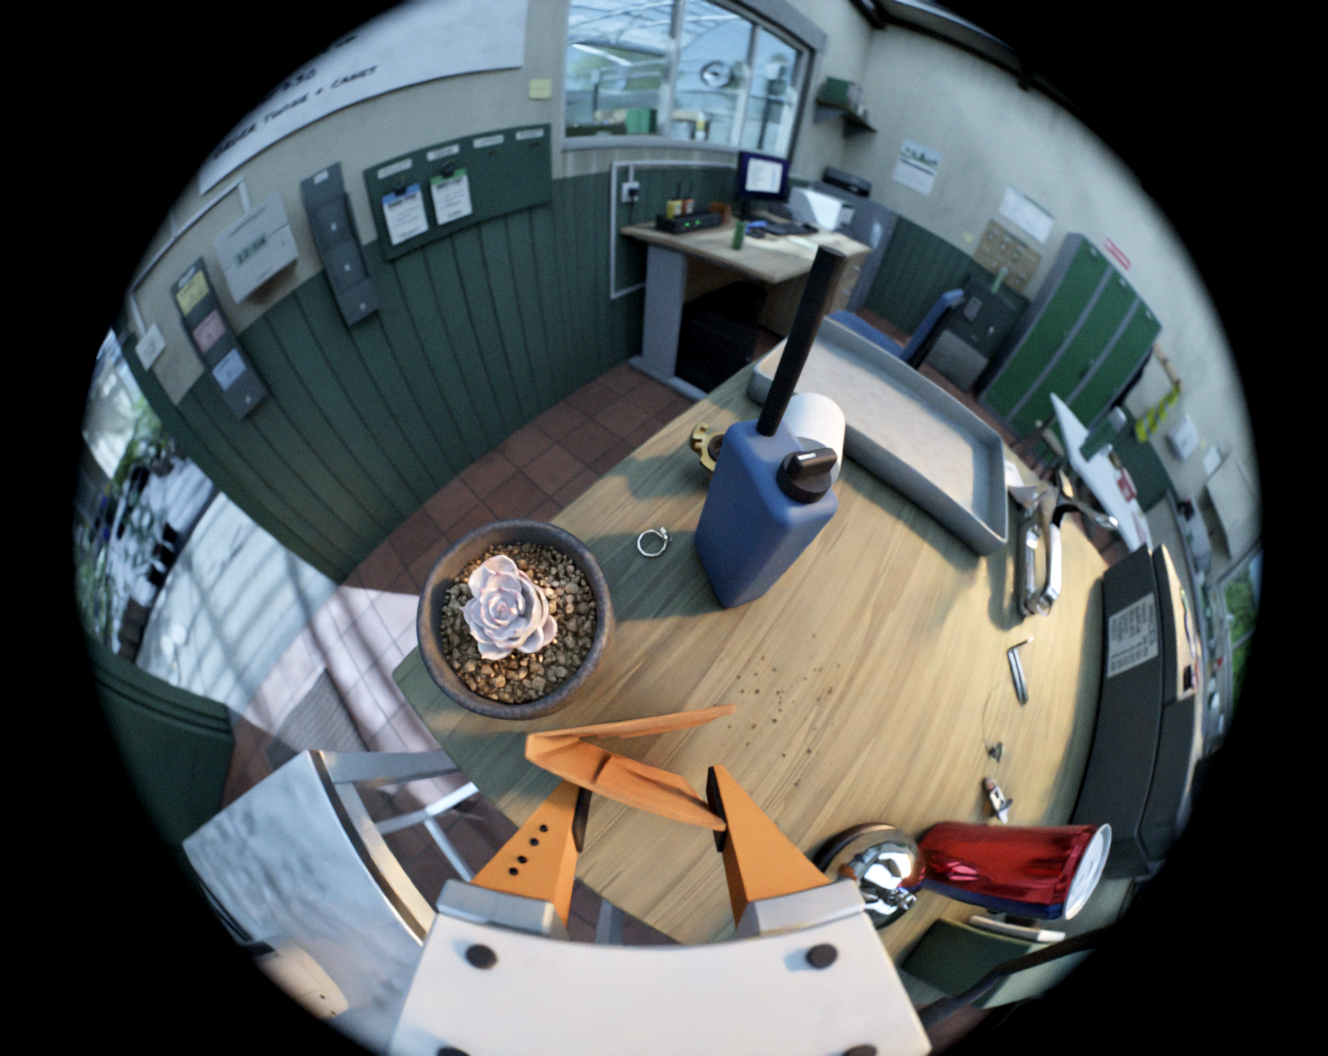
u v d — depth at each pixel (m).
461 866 0.569
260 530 1.122
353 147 0.250
